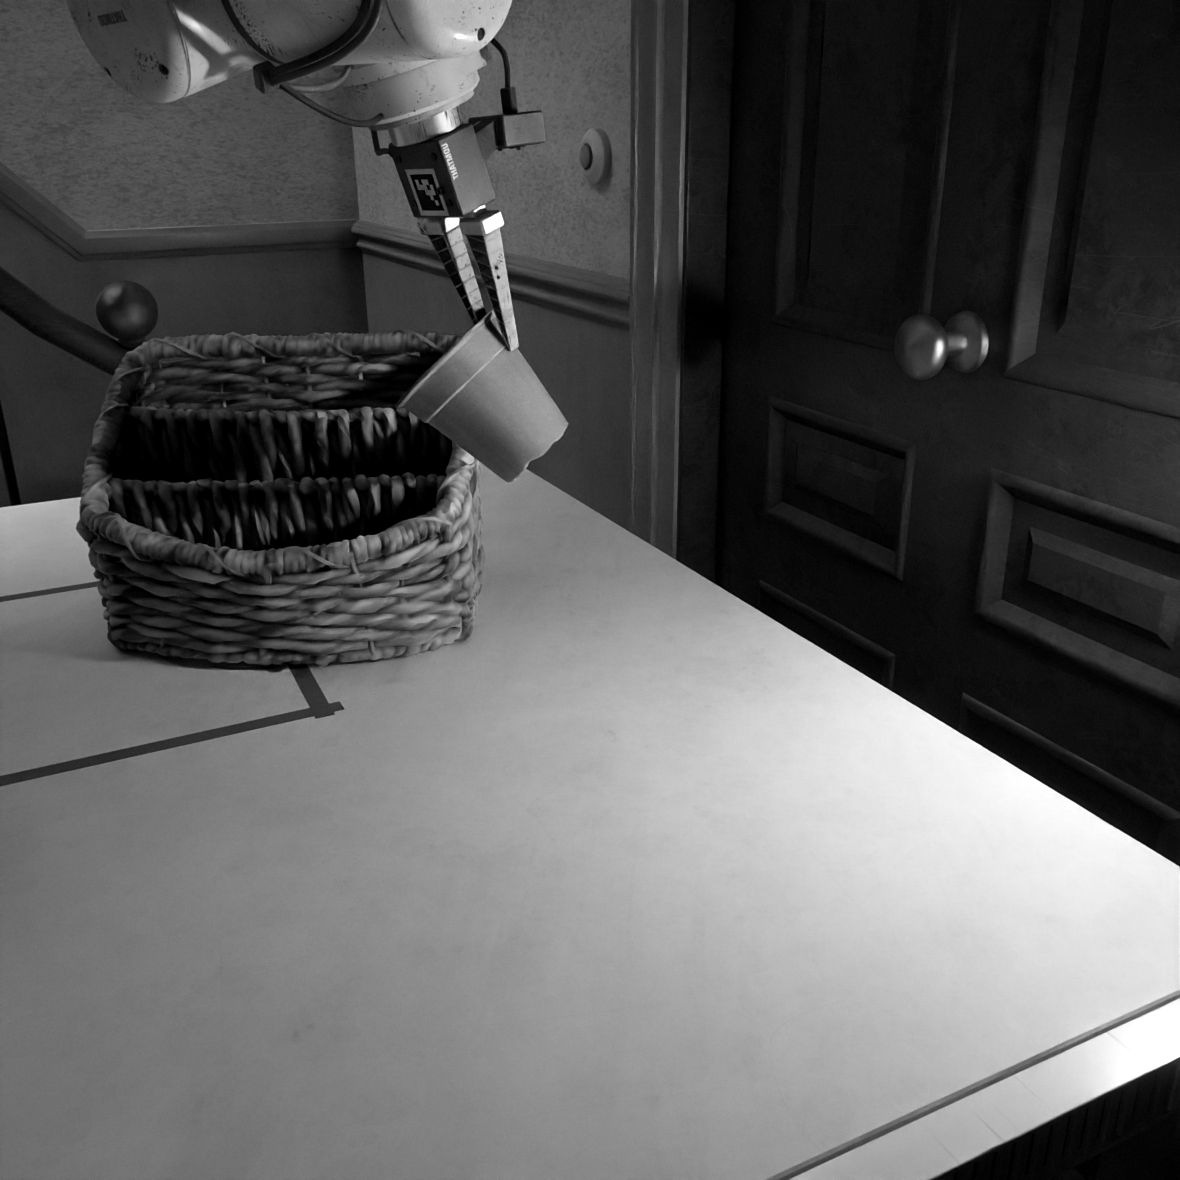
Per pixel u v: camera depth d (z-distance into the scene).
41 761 0.896
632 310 1.535
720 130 1.405
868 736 0.919
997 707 1.181
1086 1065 0.603
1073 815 0.813
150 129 2.365
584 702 0.977
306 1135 0.562
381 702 0.981
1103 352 1.003
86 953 0.687
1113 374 0.995
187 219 2.452
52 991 0.657
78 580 1.253
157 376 1.160
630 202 1.490
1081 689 1.080
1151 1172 0.751
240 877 0.755
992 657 1.174
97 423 1.081
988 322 1.101
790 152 1.317
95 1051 0.614
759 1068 0.598
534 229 1.812
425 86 0.781
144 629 1.047
